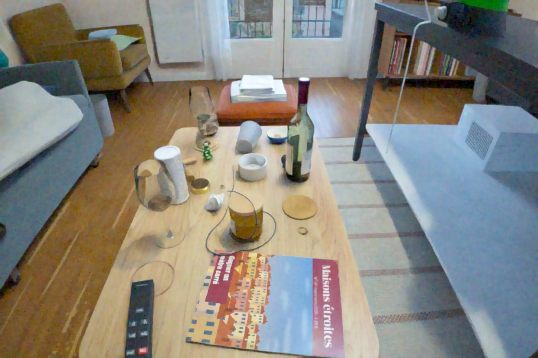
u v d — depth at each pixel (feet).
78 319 3.150
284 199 2.712
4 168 3.129
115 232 4.264
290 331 1.715
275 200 2.701
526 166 4.076
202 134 3.745
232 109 4.626
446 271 2.791
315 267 2.085
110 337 1.683
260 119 4.608
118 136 6.664
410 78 9.888
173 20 8.402
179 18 8.377
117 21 8.619
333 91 8.815
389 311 3.233
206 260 2.165
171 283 2.006
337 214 2.546
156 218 2.524
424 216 3.414
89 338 1.669
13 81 4.957
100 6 8.328
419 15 3.082
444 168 4.209
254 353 1.630
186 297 1.921
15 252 3.404
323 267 2.084
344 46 9.244
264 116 4.585
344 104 8.011
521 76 1.675
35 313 3.167
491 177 4.019
